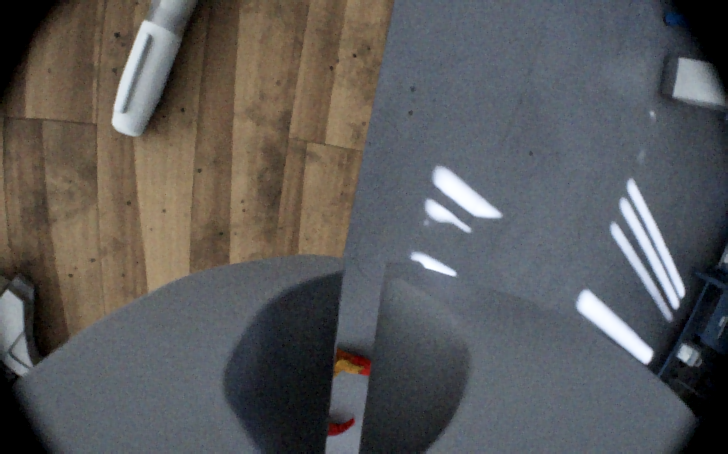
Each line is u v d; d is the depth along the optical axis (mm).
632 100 1594
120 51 131
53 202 140
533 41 1222
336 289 69
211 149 161
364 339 1428
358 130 188
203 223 173
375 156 1139
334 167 190
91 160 141
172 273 175
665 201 2130
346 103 180
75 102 130
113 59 131
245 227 182
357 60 173
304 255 89
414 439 56
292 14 153
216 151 163
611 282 2175
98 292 162
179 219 167
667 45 1580
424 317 56
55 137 131
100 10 121
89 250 154
